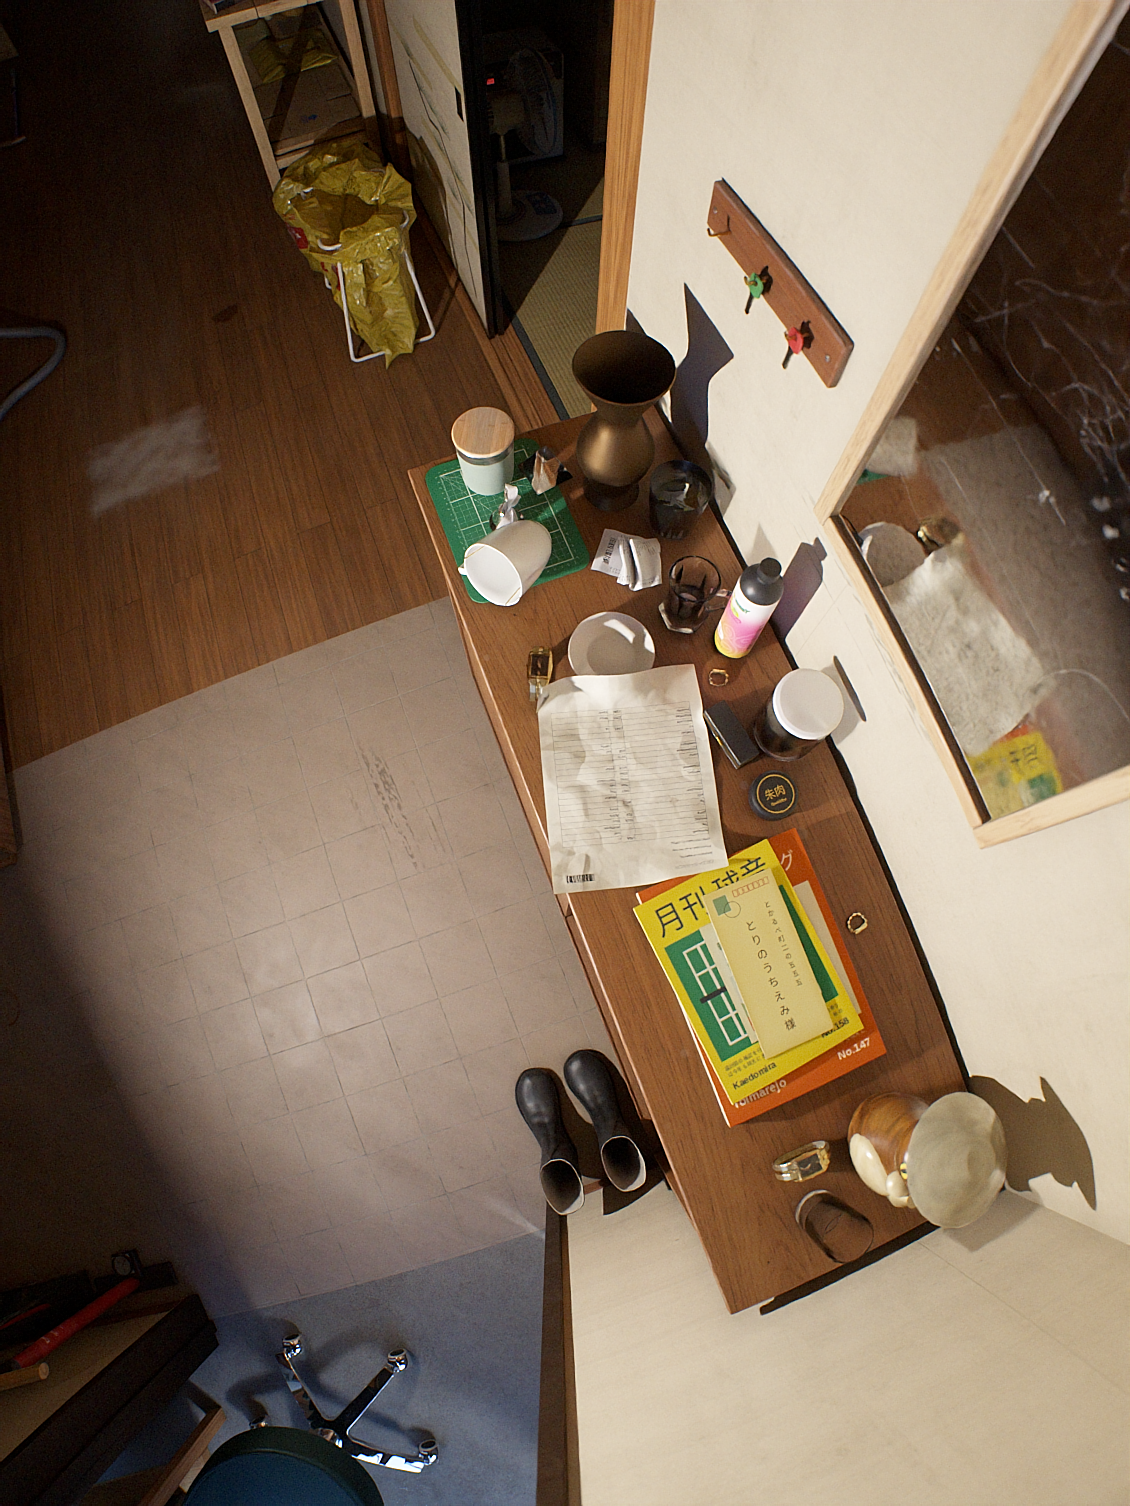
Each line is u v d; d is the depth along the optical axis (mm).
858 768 965
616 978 934
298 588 2114
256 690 2038
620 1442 660
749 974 909
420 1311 1630
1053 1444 447
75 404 2328
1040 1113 740
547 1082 1745
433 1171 1725
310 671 2050
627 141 852
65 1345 1448
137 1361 1292
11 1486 909
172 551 2155
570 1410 754
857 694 902
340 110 2447
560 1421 718
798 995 902
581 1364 863
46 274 2531
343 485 2201
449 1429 1544
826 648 939
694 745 1008
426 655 2058
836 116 504
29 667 2068
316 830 1940
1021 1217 772
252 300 2425
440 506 1100
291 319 2390
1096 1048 617
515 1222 1692
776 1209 857
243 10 1845
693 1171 872
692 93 669
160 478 2227
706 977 912
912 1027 911
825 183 560
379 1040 1807
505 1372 1587
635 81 758
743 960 914
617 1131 1496
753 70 565
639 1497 564
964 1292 683
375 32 1940
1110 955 572
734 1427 621
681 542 1085
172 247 2531
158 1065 1784
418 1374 1584
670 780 996
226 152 2698
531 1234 1684
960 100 395
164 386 2329
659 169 814
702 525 1092
